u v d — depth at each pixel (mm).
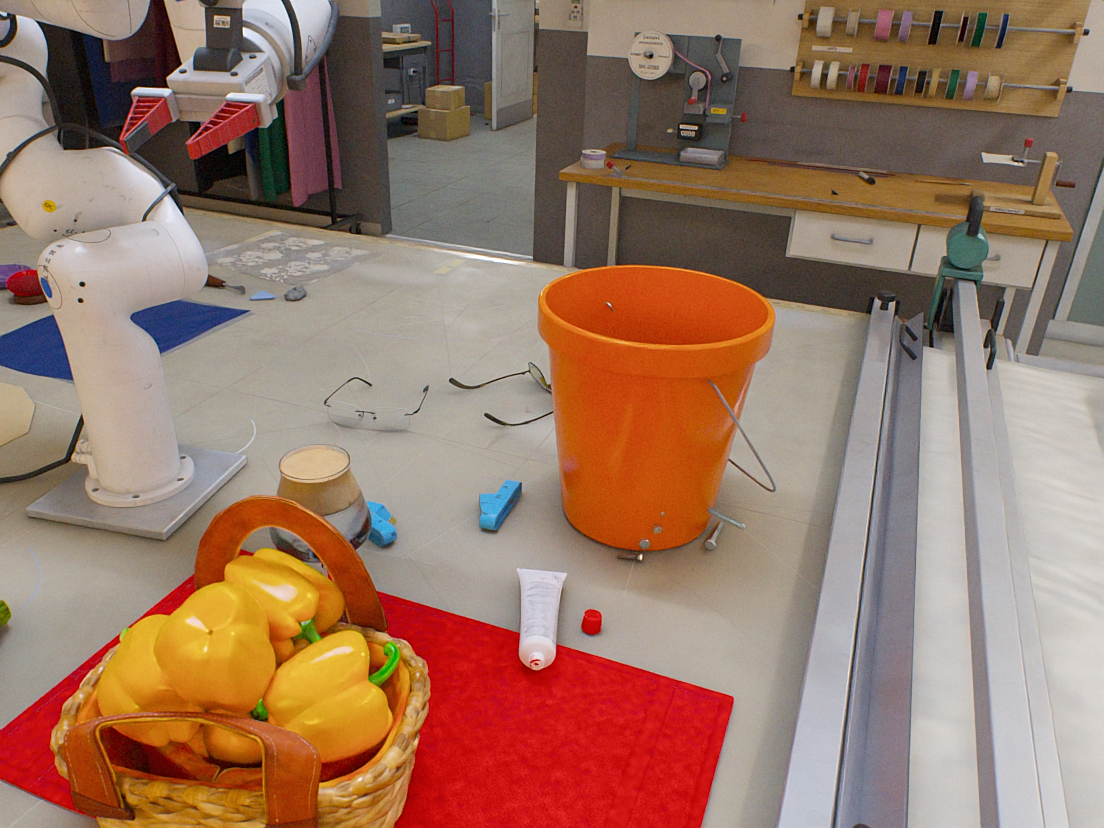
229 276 1821
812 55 2939
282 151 4702
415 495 1108
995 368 1453
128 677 626
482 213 5784
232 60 694
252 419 1272
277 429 1248
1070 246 2912
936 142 2928
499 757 744
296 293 1706
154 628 658
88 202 972
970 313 1408
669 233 3402
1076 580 998
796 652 877
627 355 864
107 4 858
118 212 1004
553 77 4437
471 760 740
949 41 2778
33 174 944
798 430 1298
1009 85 2706
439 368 1450
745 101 3095
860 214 2546
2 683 805
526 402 1350
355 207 5239
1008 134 2841
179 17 794
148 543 1000
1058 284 2973
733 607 935
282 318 1624
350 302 1710
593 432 945
